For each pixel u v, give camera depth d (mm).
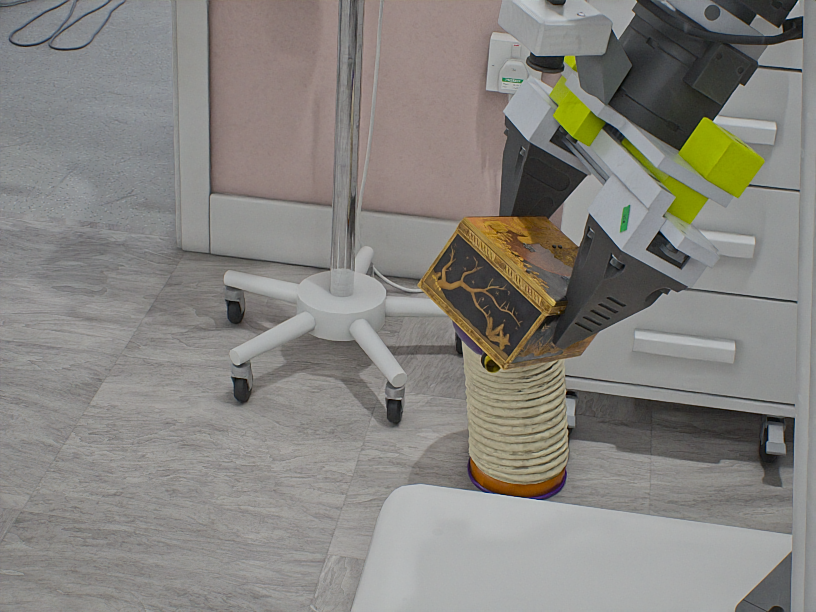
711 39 640
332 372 2377
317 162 2593
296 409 2280
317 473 2140
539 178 747
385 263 2650
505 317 679
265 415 2261
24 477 2094
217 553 1973
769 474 2197
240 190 2642
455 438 2235
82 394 2284
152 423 2226
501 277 679
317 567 1959
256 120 2573
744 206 2016
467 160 2548
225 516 2042
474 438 2115
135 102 3304
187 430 2215
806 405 229
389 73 2494
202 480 2110
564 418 2106
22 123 3170
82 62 3498
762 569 1021
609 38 646
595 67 660
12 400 2260
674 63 660
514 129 757
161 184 2946
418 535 1033
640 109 667
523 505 1069
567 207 2057
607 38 640
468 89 2486
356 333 2288
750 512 2114
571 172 748
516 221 723
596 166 701
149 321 2484
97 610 1865
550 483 2111
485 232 685
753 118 1956
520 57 2408
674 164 630
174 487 2093
